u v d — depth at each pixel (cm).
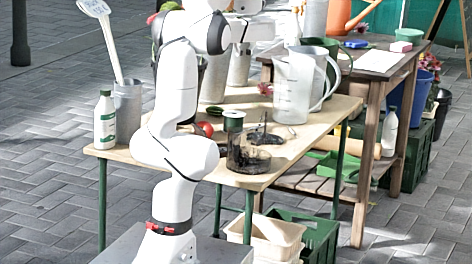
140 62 692.7
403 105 444.5
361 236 403.2
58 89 617.8
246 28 289.3
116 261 263.9
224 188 465.7
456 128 572.8
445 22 759.0
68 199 444.9
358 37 436.3
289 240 340.6
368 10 428.0
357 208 398.9
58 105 585.0
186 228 258.4
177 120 246.0
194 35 243.3
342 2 432.0
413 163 462.4
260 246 326.2
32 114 565.3
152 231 258.3
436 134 544.3
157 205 256.6
